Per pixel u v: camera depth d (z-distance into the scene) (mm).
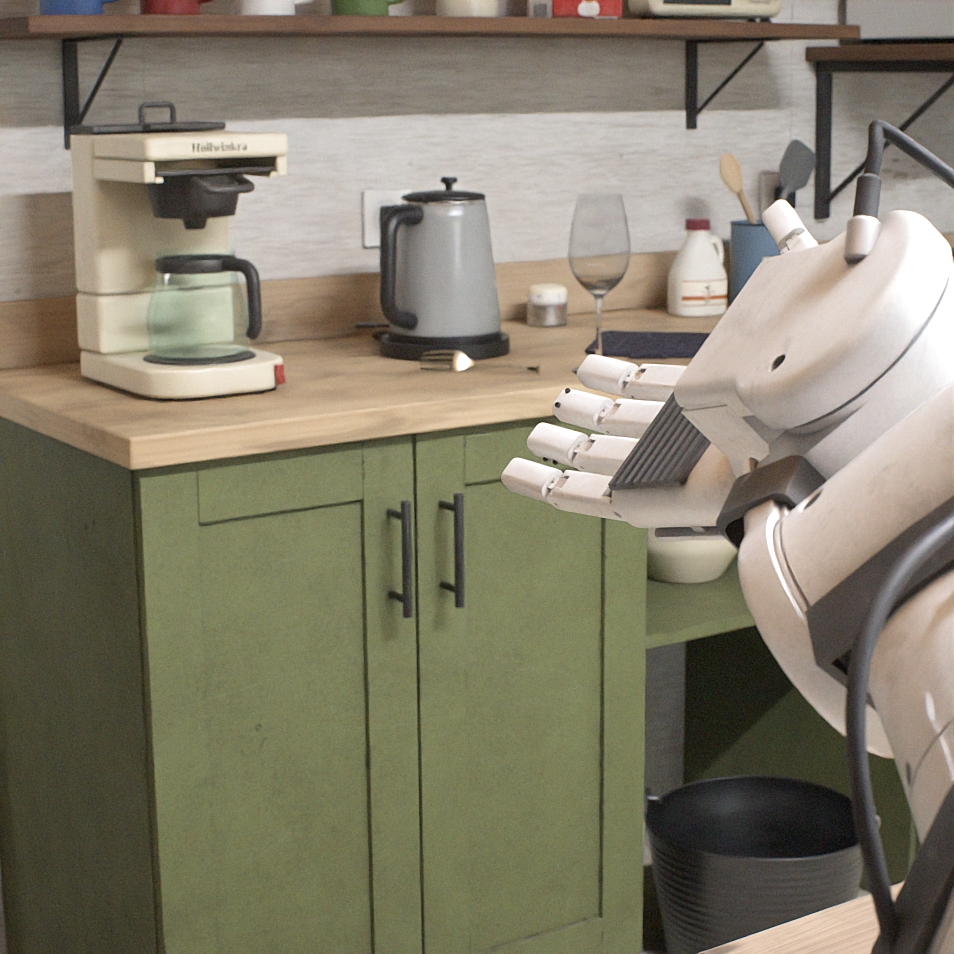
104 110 2584
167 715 2141
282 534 2196
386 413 2215
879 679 500
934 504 514
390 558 2276
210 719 2183
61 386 2394
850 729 441
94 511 2192
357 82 2797
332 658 2262
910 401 575
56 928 2502
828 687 529
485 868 2446
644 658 2528
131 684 2161
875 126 606
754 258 3092
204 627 2159
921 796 463
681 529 747
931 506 515
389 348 2598
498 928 2475
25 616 2444
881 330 563
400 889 2365
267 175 2291
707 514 702
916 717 473
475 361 2565
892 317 564
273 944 2282
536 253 3030
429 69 2863
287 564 2207
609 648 2491
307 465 2191
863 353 565
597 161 3067
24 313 2550
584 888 2548
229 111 2690
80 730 2323
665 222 3167
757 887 2609
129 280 2373
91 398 2298
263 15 2423
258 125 2719
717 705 3291
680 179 3170
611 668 2499
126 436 2050
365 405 2226
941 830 436
